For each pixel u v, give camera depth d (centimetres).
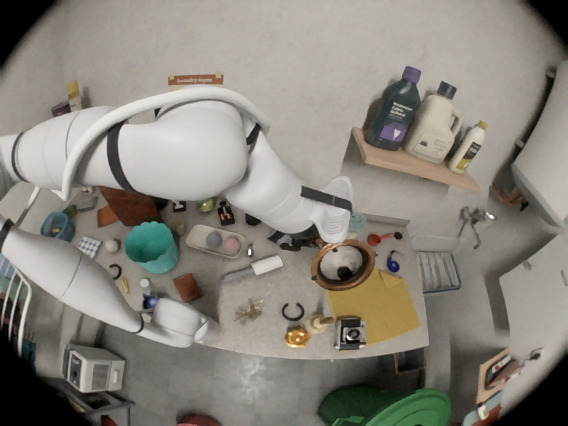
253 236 79.5
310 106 57.8
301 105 57.8
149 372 68.4
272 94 55.5
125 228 69.0
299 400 75.1
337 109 57.5
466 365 54.6
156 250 65.5
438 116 41.4
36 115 30.6
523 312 35.7
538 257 40.7
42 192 46.8
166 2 26.5
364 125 60.6
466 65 35.2
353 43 40.2
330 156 71.6
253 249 75.0
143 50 39.8
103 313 14.5
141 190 11.1
